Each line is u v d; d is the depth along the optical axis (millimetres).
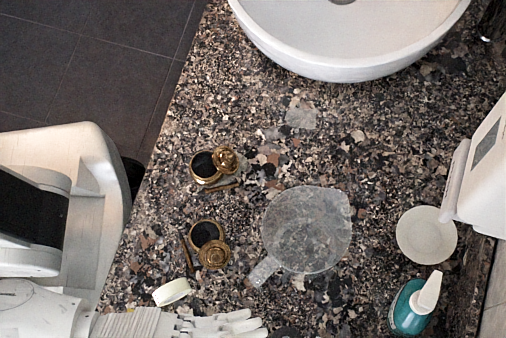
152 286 1050
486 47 1134
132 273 1057
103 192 1600
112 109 2013
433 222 1046
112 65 2056
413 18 1128
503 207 633
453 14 1001
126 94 2025
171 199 1089
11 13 2129
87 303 737
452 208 738
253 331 691
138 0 2117
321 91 1128
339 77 1037
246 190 1086
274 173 1091
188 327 724
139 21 2095
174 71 2038
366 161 1088
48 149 1580
